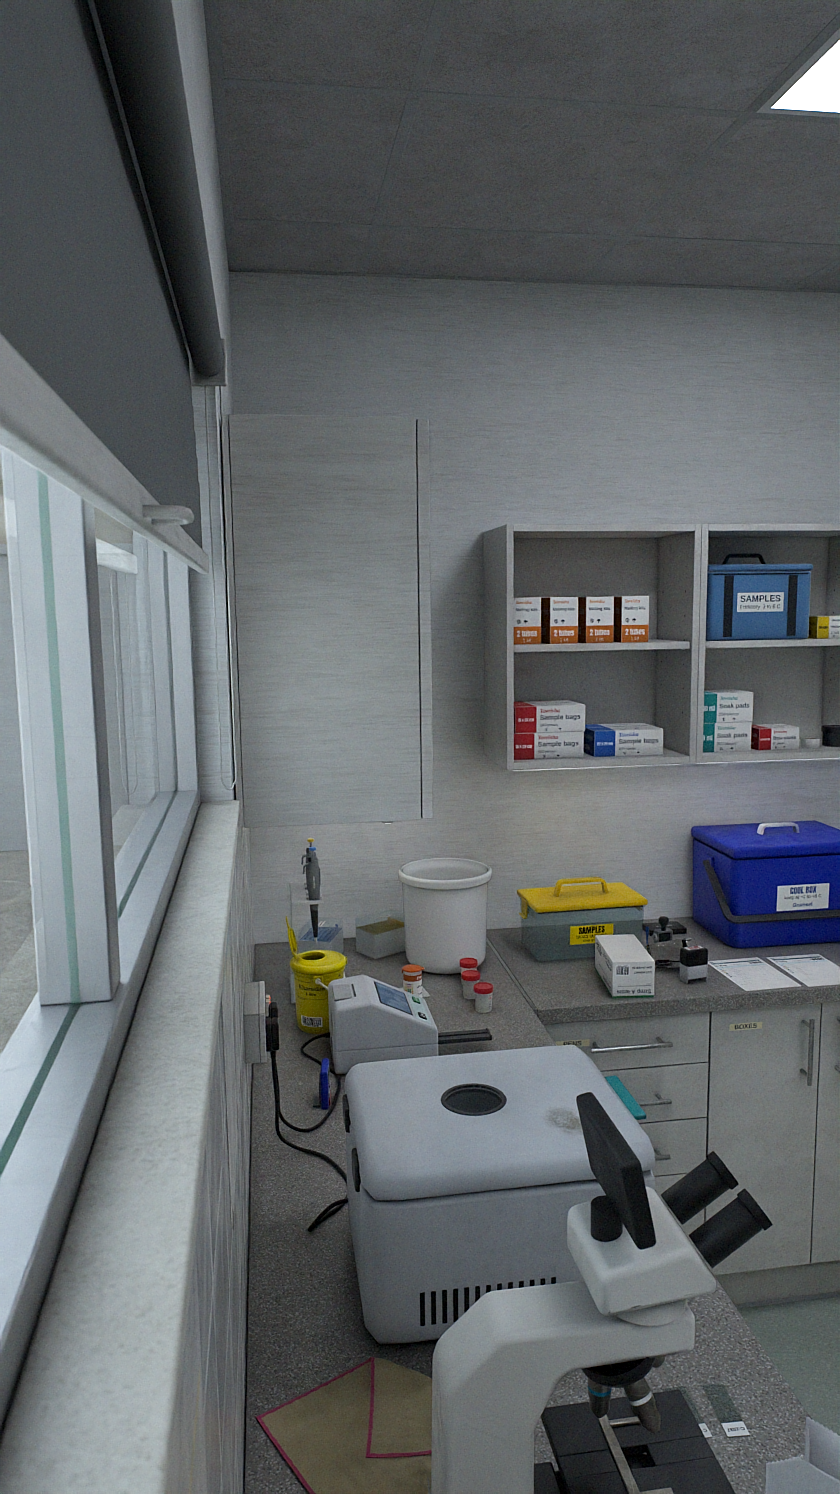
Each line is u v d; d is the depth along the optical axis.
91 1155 0.508
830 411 2.873
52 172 0.410
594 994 2.418
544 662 2.811
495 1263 1.255
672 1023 2.435
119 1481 0.317
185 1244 0.435
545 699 2.826
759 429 2.848
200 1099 0.564
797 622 2.682
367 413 2.678
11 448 0.321
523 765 2.592
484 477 2.748
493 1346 0.849
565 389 2.749
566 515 2.797
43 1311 0.395
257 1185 1.633
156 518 0.609
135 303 0.702
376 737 1.574
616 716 2.864
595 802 2.924
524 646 2.563
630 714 2.870
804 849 2.704
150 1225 0.449
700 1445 0.931
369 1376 1.220
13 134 0.337
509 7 1.467
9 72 0.341
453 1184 1.233
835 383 2.864
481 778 2.861
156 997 0.715
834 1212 2.578
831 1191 2.568
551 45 1.567
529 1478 0.870
